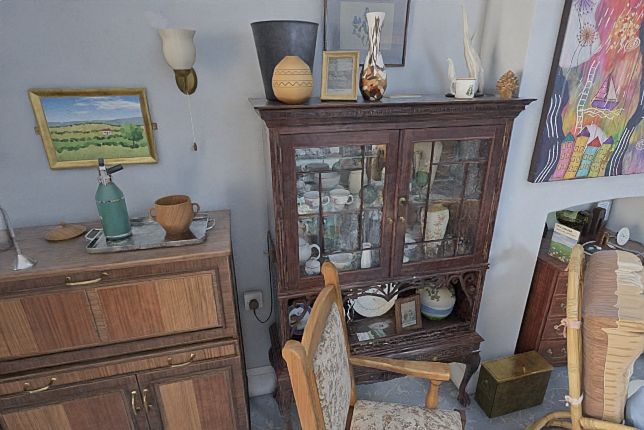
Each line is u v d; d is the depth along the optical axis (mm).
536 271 2042
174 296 1310
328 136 1319
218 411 1554
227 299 1372
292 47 1265
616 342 1205
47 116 1394
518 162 1649
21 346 1239
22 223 1513
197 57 1448
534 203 1760
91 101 1411
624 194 1885
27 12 1271
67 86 1378
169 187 1605
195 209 1668
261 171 1679
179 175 1596
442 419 1459
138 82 1430
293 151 1305
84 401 1377
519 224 1785
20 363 1265
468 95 1391
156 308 1310
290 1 1457
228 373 1500
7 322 1198
